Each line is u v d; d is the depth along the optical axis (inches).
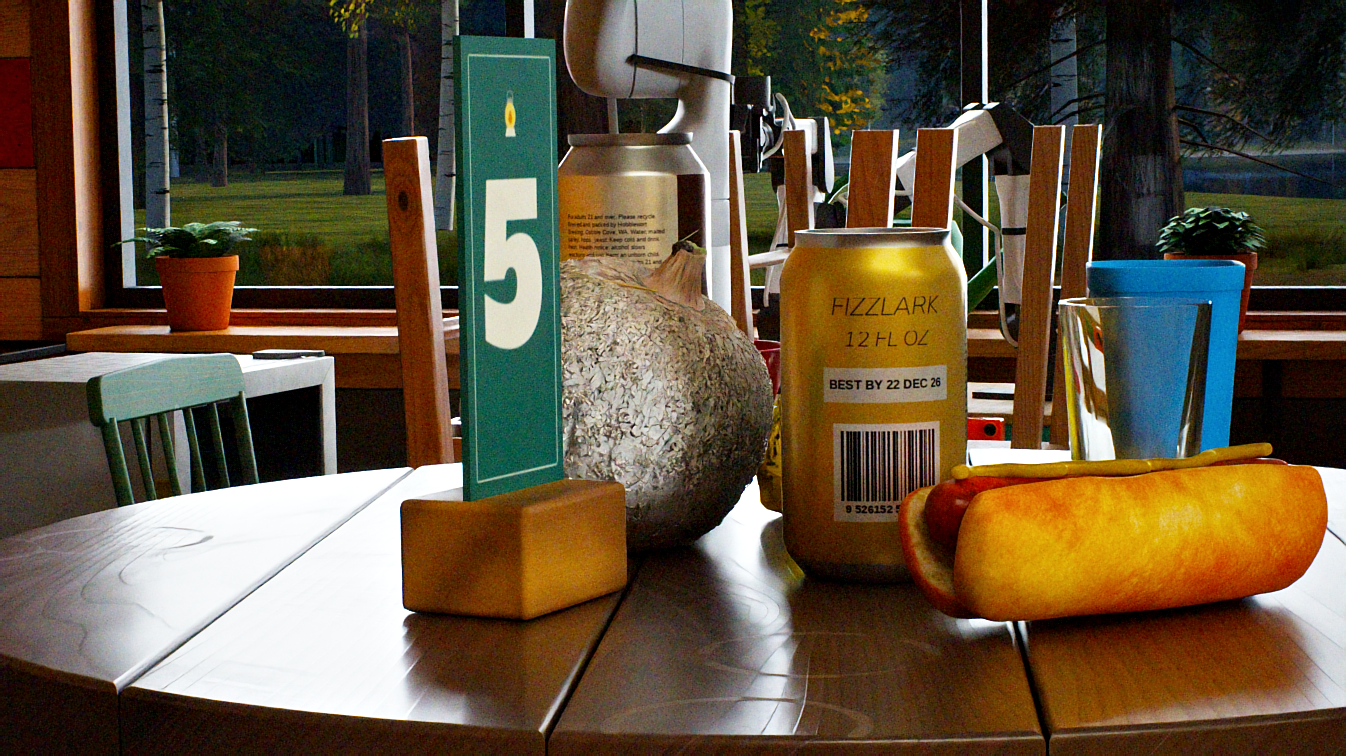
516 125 36.71
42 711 33.06
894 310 37.50
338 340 204.57
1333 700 30.03
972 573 33.75
